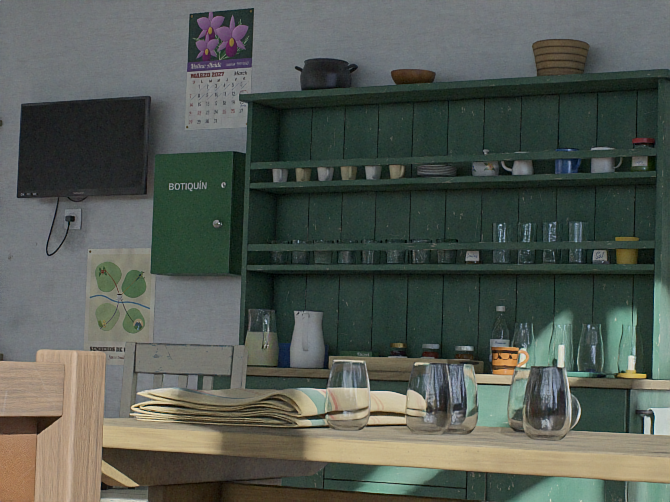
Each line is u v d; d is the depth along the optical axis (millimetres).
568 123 5943
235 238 6467
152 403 3158
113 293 6870
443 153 6174
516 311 5986
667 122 5602
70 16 7093
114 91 6949
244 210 6349
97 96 6990
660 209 5555
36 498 1306
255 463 3417
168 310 6732
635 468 2443
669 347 5605
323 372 5799
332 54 6452
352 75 6402
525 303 5970
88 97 7012
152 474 3131
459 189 6131
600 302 5834
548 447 2565
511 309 5995
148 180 6829
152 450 2884
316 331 6004
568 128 5942
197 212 6518
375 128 6321
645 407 5408
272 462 3469
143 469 3108
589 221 5876
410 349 6178
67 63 7081
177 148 6772
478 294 6062
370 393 3294
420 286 6178
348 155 6368
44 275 7054
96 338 6894
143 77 6882
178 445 2851
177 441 2853
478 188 6091
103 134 6797
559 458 2503
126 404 4508
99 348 6883
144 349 4518
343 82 6254
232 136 6647
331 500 3193
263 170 6430
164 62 6836
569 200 5919
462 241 6109
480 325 6049
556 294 5916
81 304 6947
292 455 2736
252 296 6360
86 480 1308
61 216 7034
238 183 6487
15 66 7219
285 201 6489
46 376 1283
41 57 7153
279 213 6498
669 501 5598
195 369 4470
